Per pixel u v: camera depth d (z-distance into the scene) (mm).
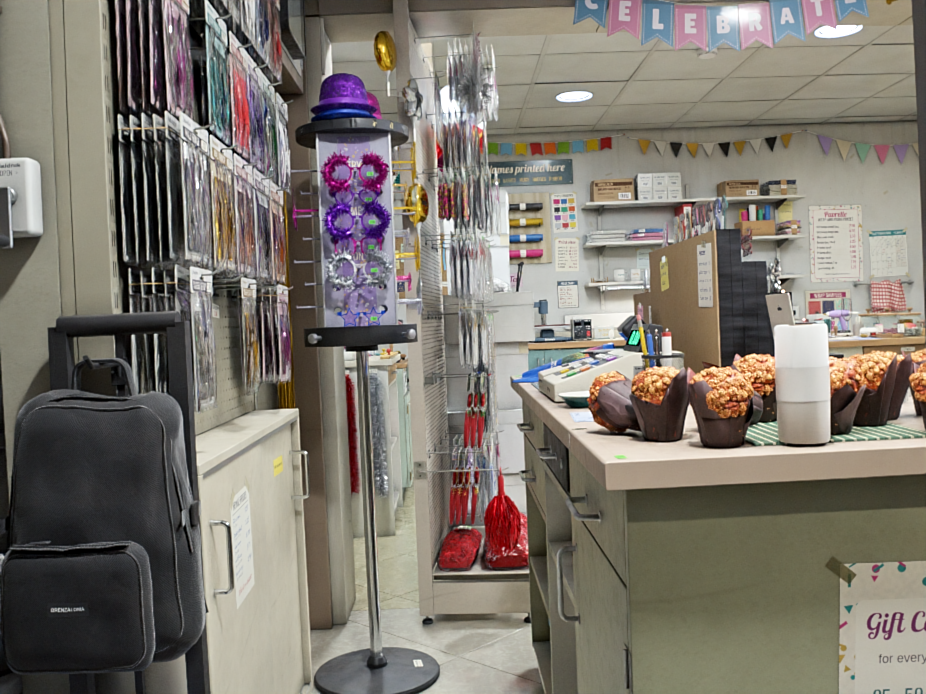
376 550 2636
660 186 6543
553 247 6712
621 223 6717
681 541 1080
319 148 2500
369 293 2526
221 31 1676
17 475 1198
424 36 3353
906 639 1087
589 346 6082
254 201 1929
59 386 1327
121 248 1436
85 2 1367
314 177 3094
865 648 1087
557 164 6689
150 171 1418
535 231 6691
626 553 1089
